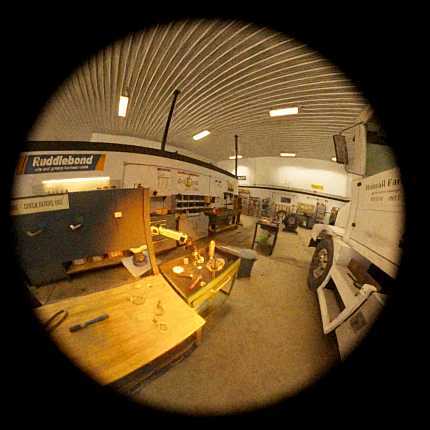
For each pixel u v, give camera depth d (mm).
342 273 360
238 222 5665
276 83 952
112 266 1385
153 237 2084
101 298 261
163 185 2594
